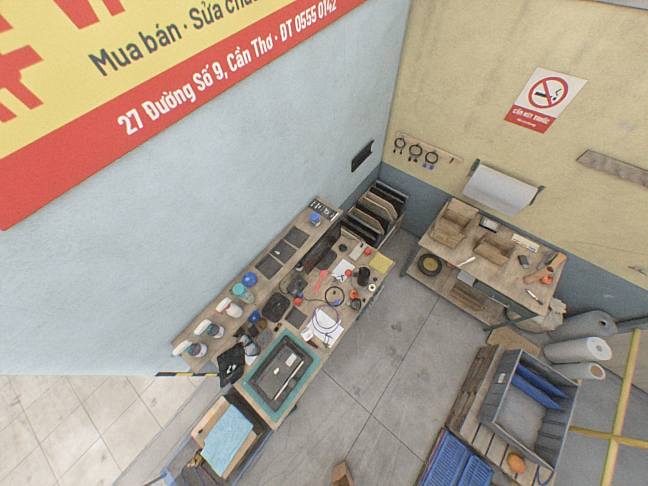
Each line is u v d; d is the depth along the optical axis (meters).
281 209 1.570
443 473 1.947
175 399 2.407
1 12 0.448
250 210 1.333
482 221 2.197
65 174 0.637
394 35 1.541
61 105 0.567
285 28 0.908
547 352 2.393
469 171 2.040
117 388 2.481
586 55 1.208
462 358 2.447
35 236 0.671
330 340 1.852
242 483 2.082
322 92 1.289
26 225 0.645
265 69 0.956
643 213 1.506
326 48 1.148
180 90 0.744
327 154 1.660
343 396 2.345
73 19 0.516
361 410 2.285
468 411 1.936
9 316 0.721
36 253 0.693
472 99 1.655
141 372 1.327
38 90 0.529
